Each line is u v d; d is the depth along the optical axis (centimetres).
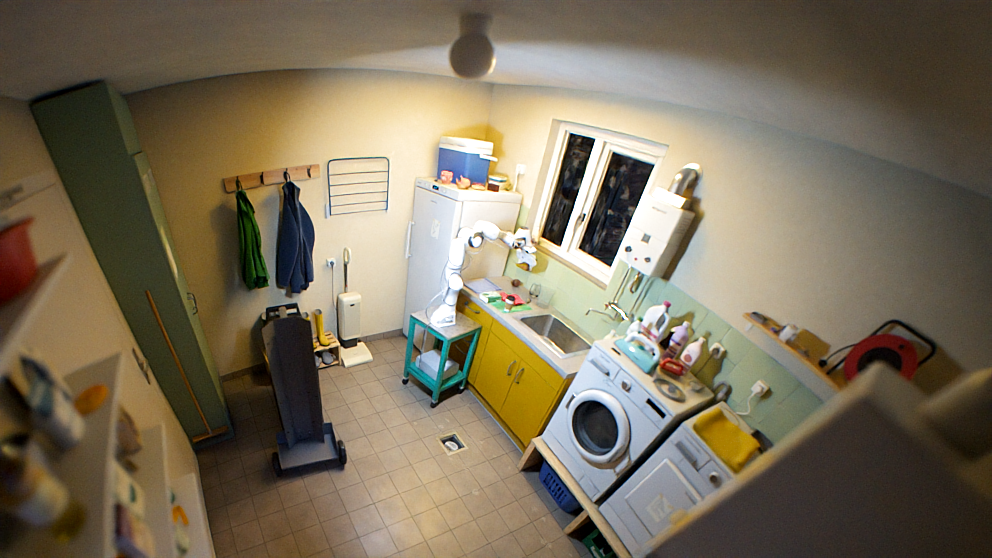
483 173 192.1
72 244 106.7
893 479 22.9
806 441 34.1
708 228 106.2
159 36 54.3
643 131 107.5
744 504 47.6
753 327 106.5
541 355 194.5
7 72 43.4
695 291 127.3
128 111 117.5
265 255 236.1
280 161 181.6
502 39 68.1
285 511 239.1
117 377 75.1
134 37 50.5
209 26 55.2
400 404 293.6
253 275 229.9
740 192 85.3
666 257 128.7
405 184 221.5
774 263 86.4
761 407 115.0
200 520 120.6
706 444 115.0
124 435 93.7
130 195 117.7
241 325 278.7
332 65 131.6
